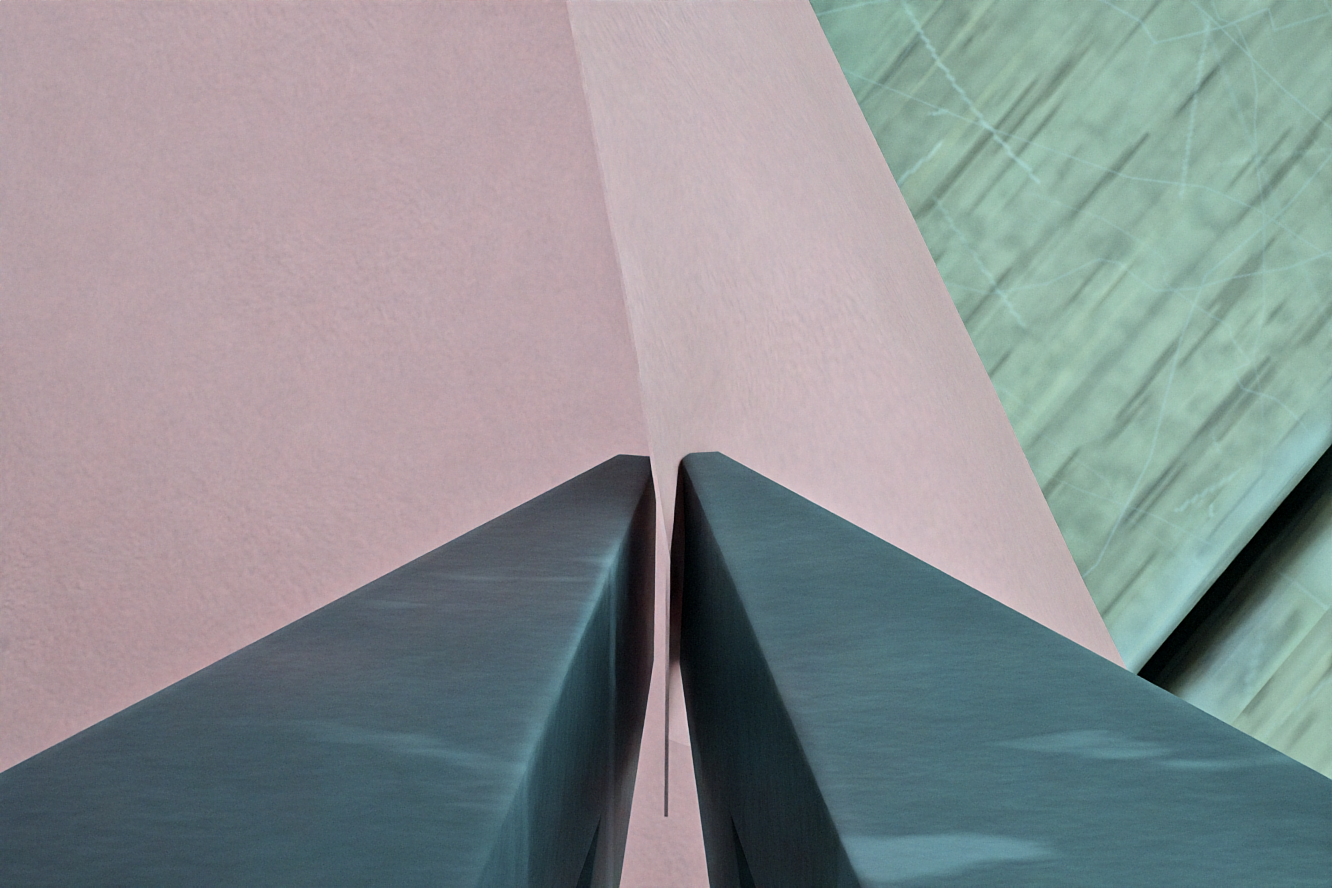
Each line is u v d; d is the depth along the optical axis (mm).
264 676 114
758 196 152
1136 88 305
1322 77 305
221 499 258
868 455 156
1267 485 306
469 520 251
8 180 268
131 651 256
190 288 262
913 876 97
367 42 259
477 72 253
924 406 161
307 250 260
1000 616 120
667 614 132
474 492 251
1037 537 173
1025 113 306
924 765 106
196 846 99
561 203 249
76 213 266
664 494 134
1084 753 107
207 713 110
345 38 260
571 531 132
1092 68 305
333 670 114
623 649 135
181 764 105
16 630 258
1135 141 305
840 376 155
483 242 253
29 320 265
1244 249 305
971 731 109
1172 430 305
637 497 137
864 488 156
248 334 260
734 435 148
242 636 254
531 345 251
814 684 114
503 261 252
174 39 266
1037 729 109
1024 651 117
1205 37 305
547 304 250
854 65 306
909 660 116
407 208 257
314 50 262
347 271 258
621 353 246
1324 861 98
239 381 260
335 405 257
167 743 107
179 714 110
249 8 264
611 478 140
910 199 306
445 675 115
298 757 106
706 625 136
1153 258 305
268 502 257
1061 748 107
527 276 251
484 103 253
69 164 267
